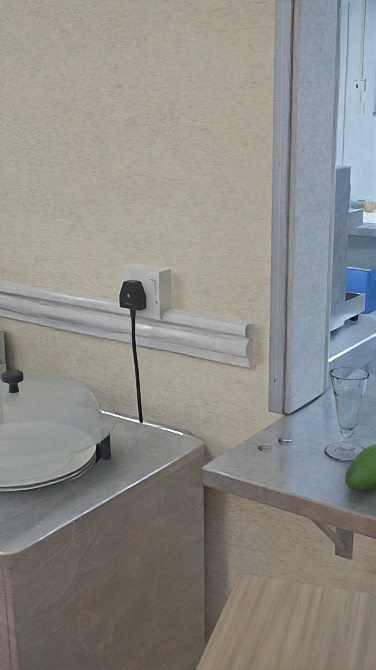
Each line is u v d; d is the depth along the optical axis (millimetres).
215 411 1471
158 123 1398
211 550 1555
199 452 1381
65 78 1497
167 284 1456
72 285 1609
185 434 1500
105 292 1562
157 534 1325
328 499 1087
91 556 1194
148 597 1332
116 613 1266
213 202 1370
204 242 1399
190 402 1501
